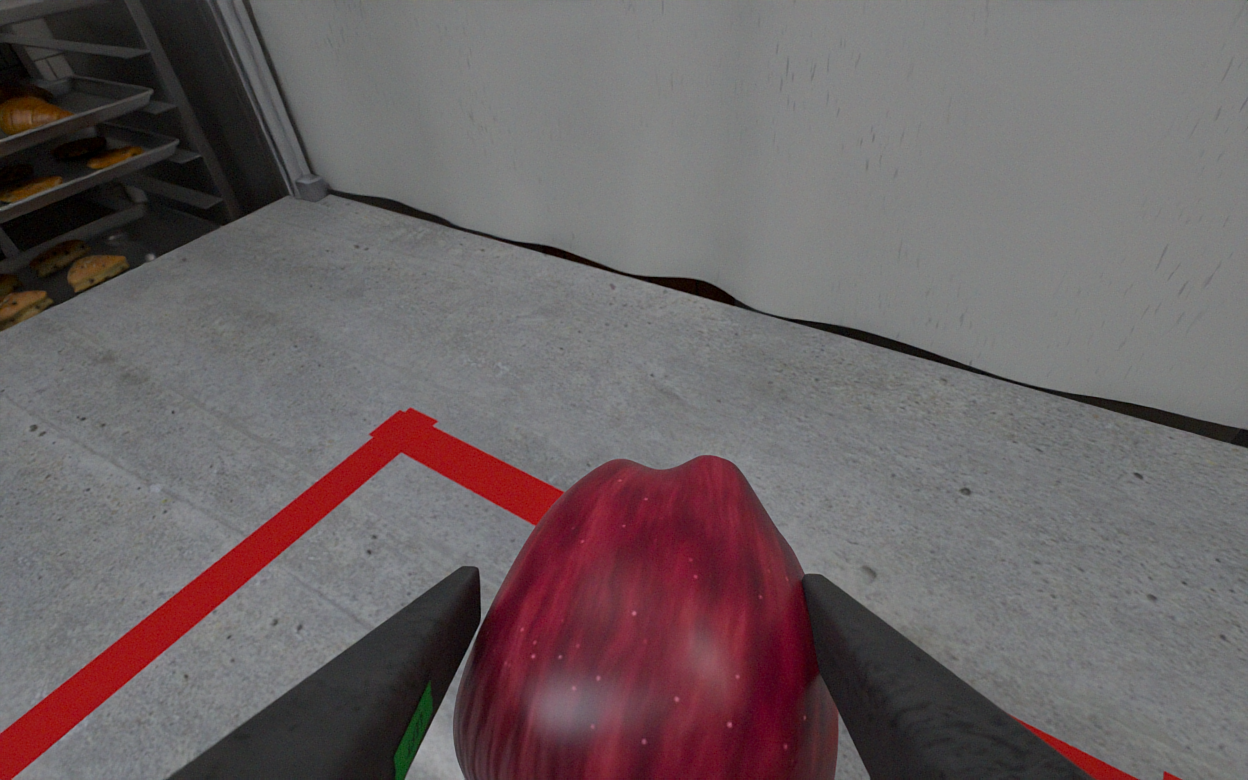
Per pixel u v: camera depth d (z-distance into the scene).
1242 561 0.371
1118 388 0.467
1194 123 0.358
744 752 0.099
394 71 0.712
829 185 0.497
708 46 0.504
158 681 0.379
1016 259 0.450
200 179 1.495
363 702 0.082
